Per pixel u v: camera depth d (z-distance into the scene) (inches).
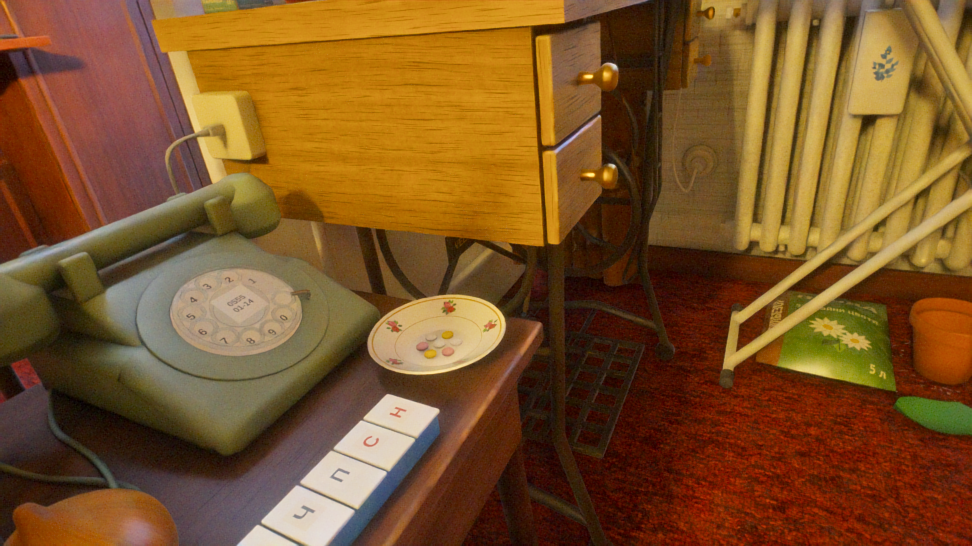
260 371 13.56
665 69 36.73
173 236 16.01
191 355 13.23
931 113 41.07
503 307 25.89
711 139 53.50
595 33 17.48
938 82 40.08
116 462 12.96
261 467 12.37
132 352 12.93
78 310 13.52
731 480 35.20
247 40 18.18
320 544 9.46
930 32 30.94
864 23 39.43
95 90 55.83
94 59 55.43
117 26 57.00
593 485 35.85
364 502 10.54
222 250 16.26
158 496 11.89
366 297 19.15
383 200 18.87
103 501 9.09
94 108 55.93
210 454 12.90
